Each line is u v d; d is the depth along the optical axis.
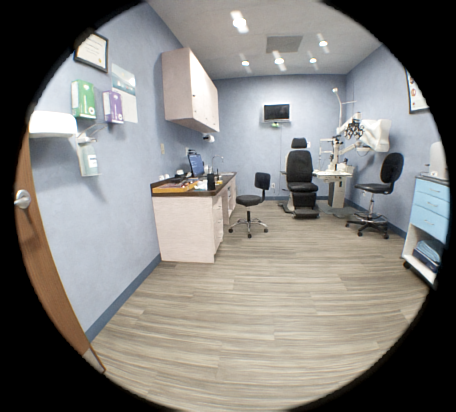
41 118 0.661
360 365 0.819
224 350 1.019
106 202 1.262
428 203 1.259
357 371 0.786
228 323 1.214
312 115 3.876
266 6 1.744
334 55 2.823
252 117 4.045
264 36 2.382
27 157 0.547
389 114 2.382
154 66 1.827
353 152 3.560
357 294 1.376
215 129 3.271
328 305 1.304
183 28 2.116
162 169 2.076
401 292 1.307
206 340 1.088
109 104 1.181
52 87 0.787
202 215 1.839
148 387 0.780
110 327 1.151
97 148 1.171
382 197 2.673
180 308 1.353
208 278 1.704
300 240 2.367
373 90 2.697
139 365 0.905
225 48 2.694
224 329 1.167
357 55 2.716
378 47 2.277
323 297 1.390
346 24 1.900
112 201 1.322
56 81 0.803
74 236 0.996
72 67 0.893
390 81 2.228
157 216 1.905
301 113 3.896
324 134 3.935
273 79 3.801
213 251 1.921
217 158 4.356
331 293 1.423
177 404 0.702
